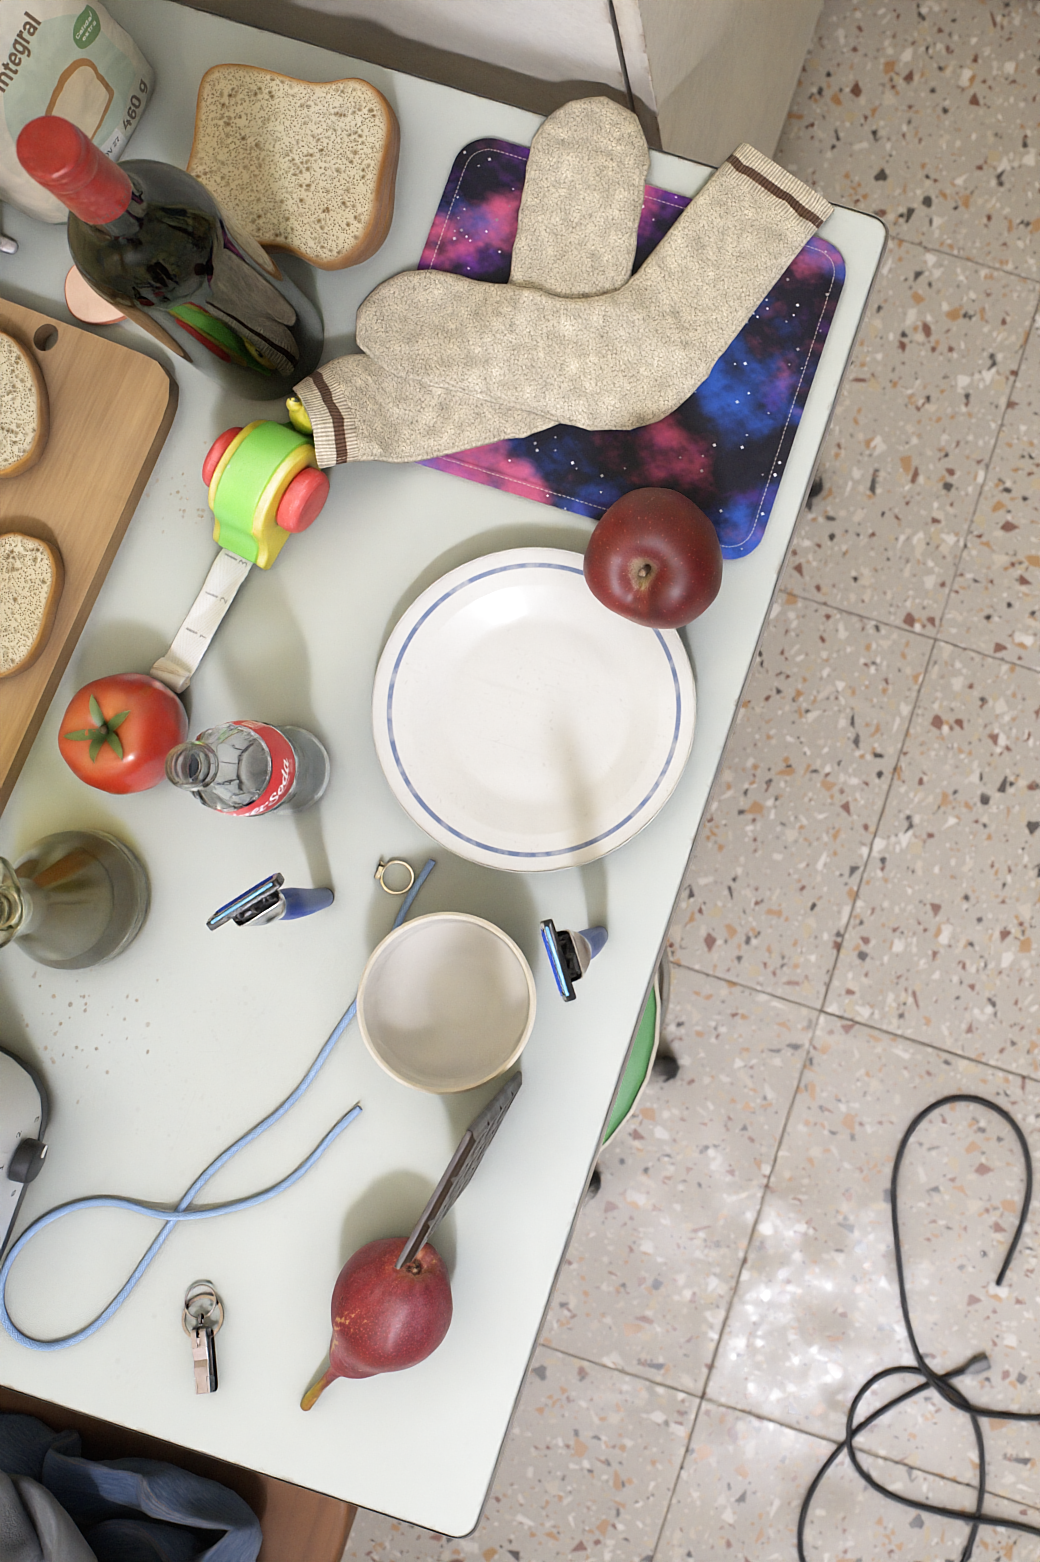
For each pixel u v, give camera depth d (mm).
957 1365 1660
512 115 1019
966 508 1745
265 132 978
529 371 981
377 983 936
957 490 1747
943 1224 1673
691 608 912
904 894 1706
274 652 987
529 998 926
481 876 974
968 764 1719
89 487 981
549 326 987
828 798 1716
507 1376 946
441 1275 905
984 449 1752
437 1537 1644
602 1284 1668
